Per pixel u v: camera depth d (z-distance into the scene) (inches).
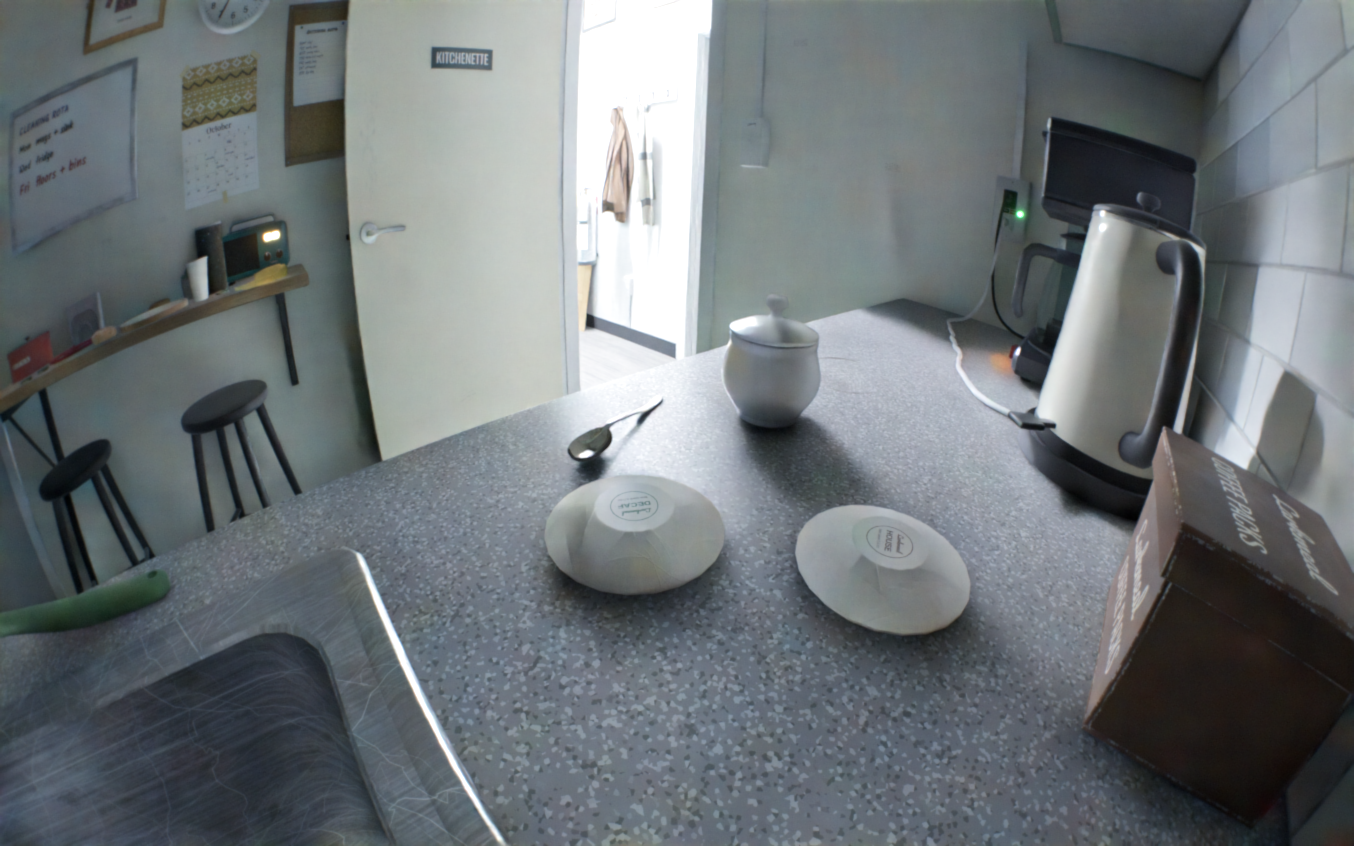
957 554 10.39
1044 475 14.65
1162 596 5.21
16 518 21.05
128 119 25.98
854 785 6.33
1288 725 3.08
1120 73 22.25
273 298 52.46
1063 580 10.05
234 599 7.61
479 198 64.67
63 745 3.06
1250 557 3.90
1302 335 6.91
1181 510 5.02
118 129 25.20
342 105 50.57
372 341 58.74
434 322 65.43
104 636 5.39
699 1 100.88
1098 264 12.29
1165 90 20.00
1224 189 14.69
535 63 63.04
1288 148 6.83
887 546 9.91
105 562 36.02
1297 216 6.86
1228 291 14.22
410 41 47.98
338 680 6.85
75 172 21.46
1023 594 9.75
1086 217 18.41
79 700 3.79
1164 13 13.23
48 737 2.72
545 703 7.40
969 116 32.51
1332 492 4.68
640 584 9.36
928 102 34.54
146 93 26.99
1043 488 13.89
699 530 10.58
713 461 14.53
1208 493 5.44
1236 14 8.64
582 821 5.76
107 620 5.55
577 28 67.34
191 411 39.02
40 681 3.33
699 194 122.04
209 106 35.58
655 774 6.51
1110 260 11.74
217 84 35.23
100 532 35.10
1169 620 5.11
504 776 6.18
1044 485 14.06
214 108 36.29
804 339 15.41
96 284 29.33
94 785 3.59
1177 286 8.67
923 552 9.74
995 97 30.39
